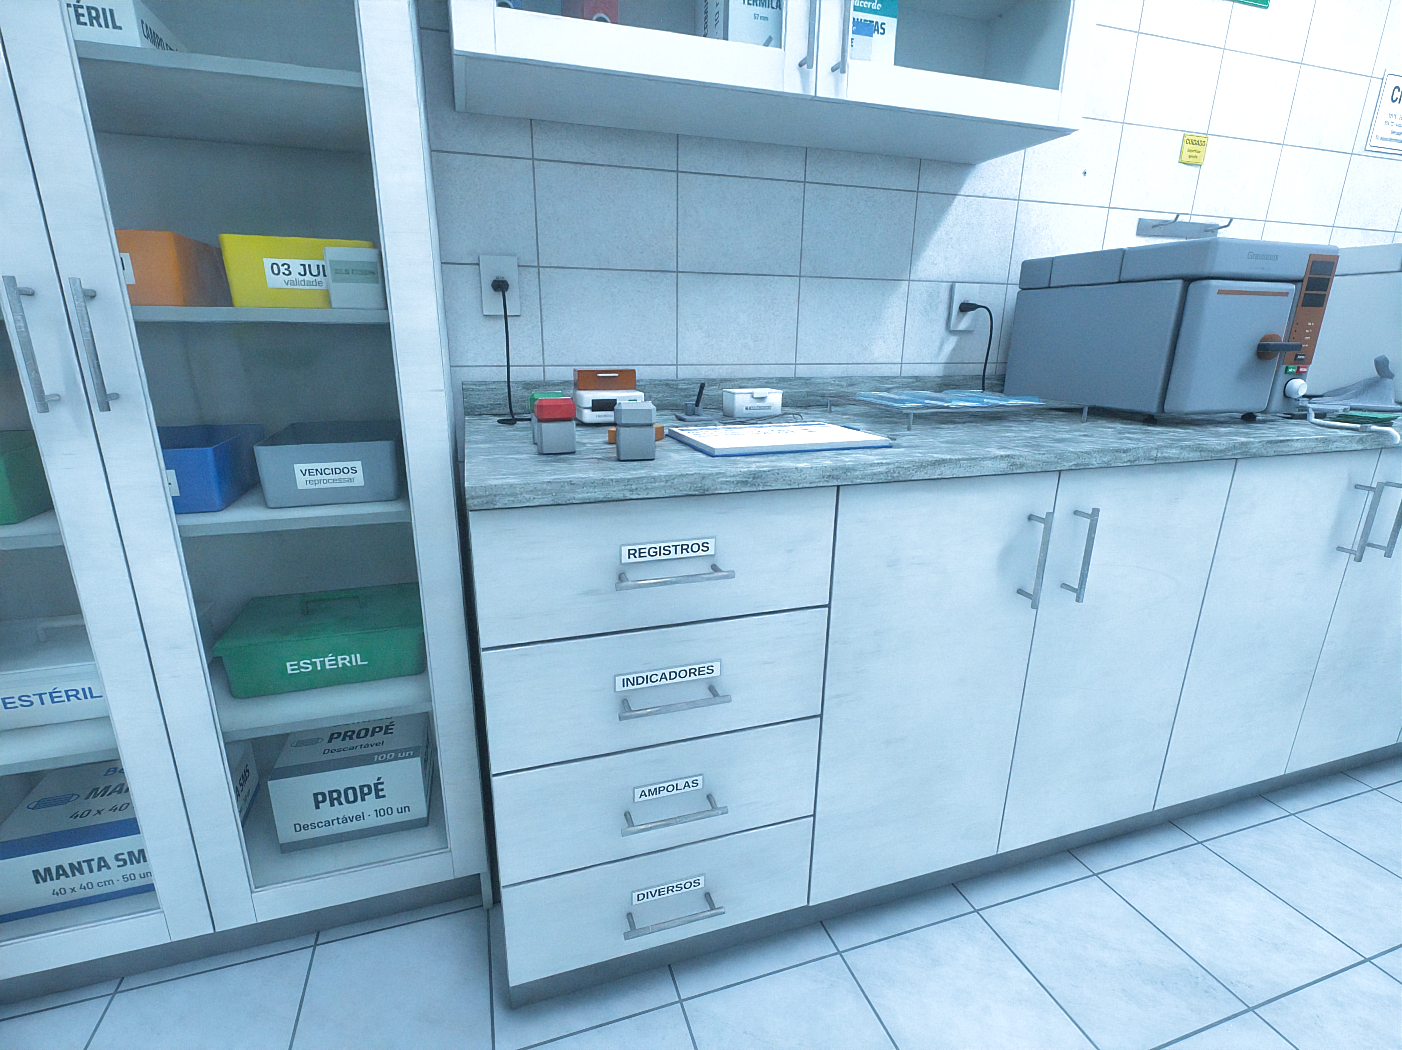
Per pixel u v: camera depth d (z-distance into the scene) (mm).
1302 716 1470
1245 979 1161
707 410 1533
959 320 1712
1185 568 1219
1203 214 1879
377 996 1118
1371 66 1924
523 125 1306
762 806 1059
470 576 1511
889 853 1178
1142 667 1256
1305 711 1468
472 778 1184
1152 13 1662
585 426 1260
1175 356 1302
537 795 927
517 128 1304
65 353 850
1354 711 1531
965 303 1686
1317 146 1941
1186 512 1180
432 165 1277
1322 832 1508
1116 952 1210
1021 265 1638
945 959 1193
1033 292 1609
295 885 1135
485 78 1096
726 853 1062
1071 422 1383
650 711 901
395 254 933
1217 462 1171
